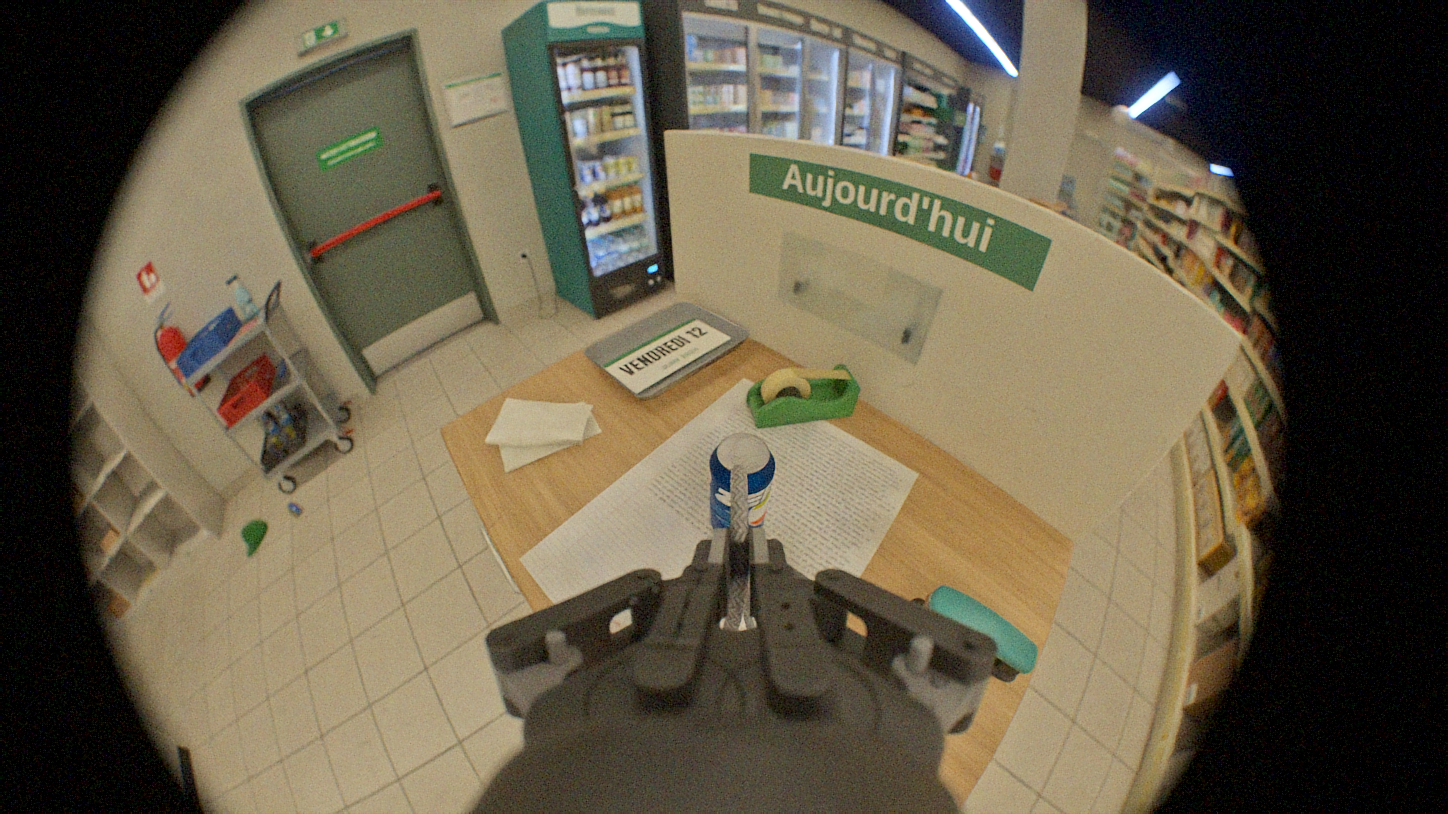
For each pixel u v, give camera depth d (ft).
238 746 2.235
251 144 3.099
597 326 8.272
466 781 2.751
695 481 1.580
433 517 5.085
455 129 5.677
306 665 3.381
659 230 7.957
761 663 0.252
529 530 1.465
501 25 4.810
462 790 2.676
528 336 8.265
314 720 2.891
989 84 16.148
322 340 6.010
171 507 4.177
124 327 2.365
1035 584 1.084
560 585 1.300
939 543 1.278
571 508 1.527
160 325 2.933
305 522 5.039
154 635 2.819
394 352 7.842
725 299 2.245
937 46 13.430
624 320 8.354
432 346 8.501
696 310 2.377
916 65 9.229
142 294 2.532
